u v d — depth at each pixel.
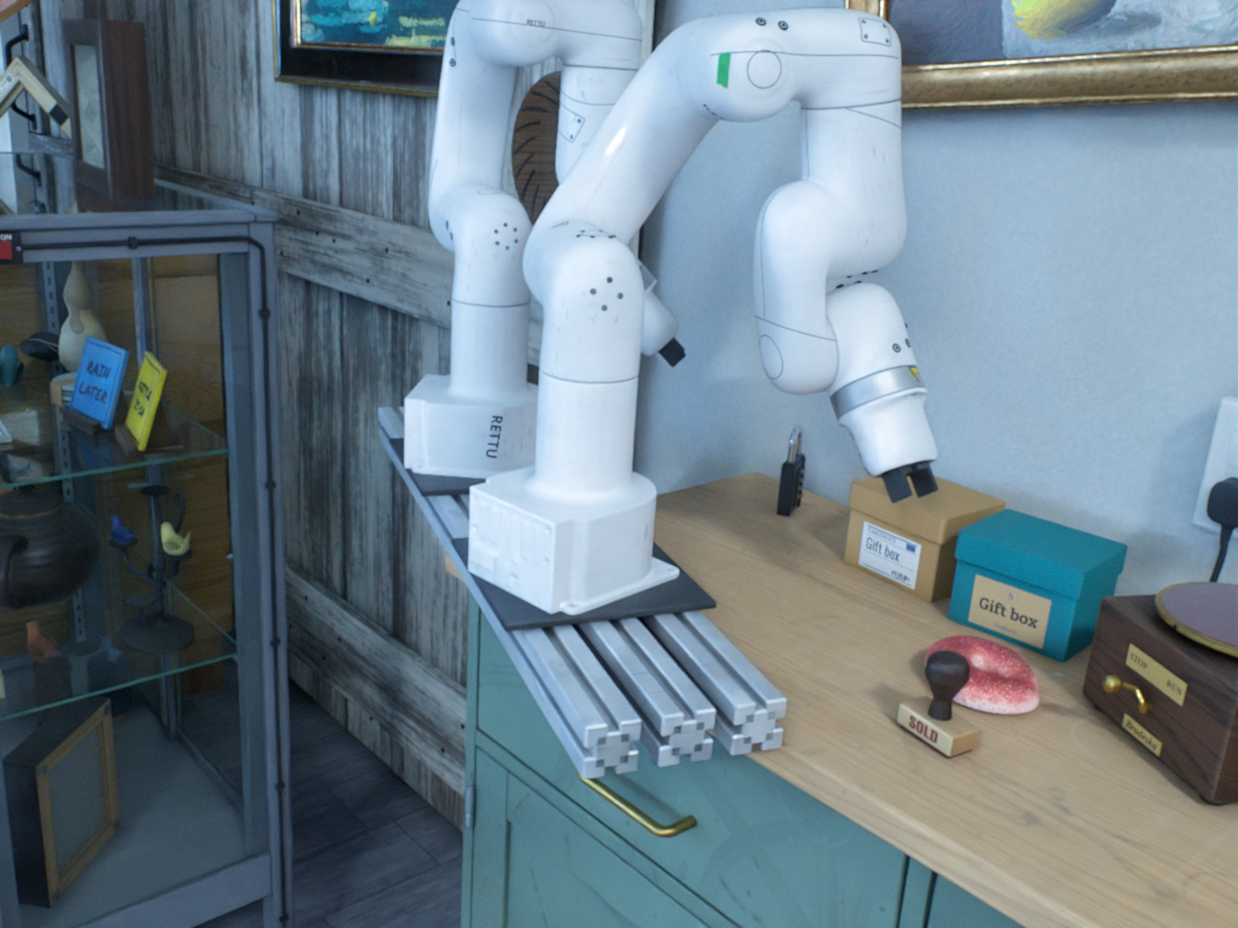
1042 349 1.148
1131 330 1.078
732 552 1.179
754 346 1.433
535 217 1.599
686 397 1.538
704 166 1.448
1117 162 1.063
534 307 1.635
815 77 0.888
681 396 1.545
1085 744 0.867
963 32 1.140
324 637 2.325
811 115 0.915
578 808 1.084
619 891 1.055
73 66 1.504
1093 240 1.092
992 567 1.017
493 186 1.267
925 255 1.230
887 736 0.861
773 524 1.261
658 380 1.574
